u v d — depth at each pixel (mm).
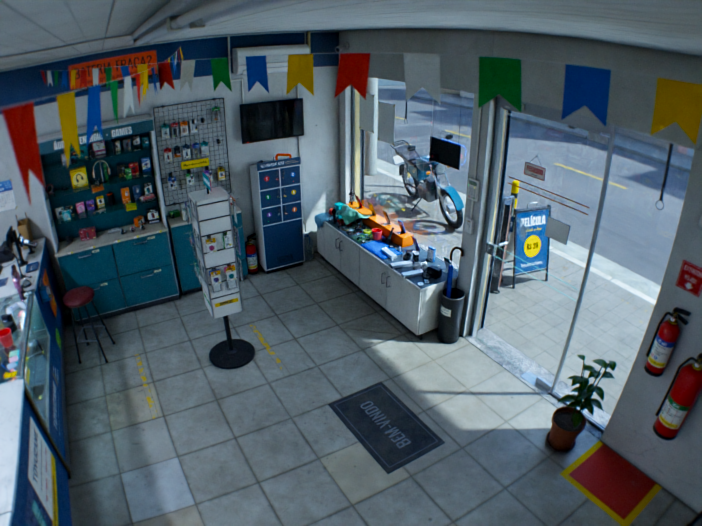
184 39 4032
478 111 3404
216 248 3350
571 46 2518
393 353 4022
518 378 3665
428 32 3635
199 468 2827
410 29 3821
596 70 967
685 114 871
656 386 2484
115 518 2359
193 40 4105
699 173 2007
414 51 3860
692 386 2084
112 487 2578
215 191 3369
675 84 856
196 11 765
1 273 3309
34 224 3919
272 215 5043
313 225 5706
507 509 2522
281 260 5326
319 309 4664
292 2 1306
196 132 4515
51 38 1324
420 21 2510
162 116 4242
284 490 2710
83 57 3592
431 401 3468
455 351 4031
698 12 674
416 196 7462
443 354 3997
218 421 3246
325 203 5673
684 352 2276
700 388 2078
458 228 6543
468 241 3874
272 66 4465
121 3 835
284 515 2532
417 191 7350
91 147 3976
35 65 3362
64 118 753
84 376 3577
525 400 3424
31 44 1391
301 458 2962
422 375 3750
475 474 2805
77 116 3790
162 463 2831
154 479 2695
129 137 4151
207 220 3272
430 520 2496
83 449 2838
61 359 3488
